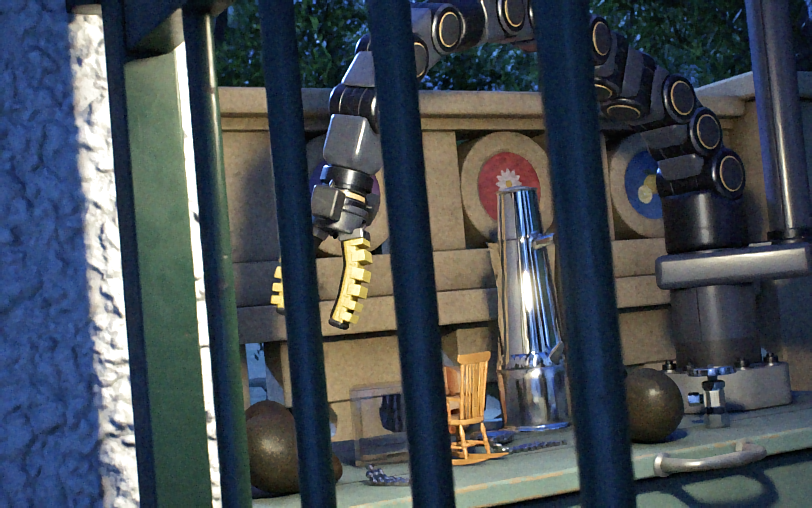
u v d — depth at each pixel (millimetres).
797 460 1174
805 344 1850
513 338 1346
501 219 1371
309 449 458
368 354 1564
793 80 1459
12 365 643
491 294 1616
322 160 1555
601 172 307
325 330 1493
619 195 1783
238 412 540
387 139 386
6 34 657
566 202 304
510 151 1699
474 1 1127
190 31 548
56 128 666
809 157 1892
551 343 1343
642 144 1813
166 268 615
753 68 1480
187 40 549
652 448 1104
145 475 614
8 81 655
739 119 1885
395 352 1583
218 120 550
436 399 381
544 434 1316
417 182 385
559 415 1336
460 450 1234
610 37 1317
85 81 676
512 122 1686
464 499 965
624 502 299
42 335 652
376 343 1571
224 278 543
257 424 994
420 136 389
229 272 545
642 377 1120
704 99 1825
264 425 994
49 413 650
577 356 303
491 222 1668
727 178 1420
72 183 667
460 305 1591
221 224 544
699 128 1414
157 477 603
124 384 671
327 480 459
